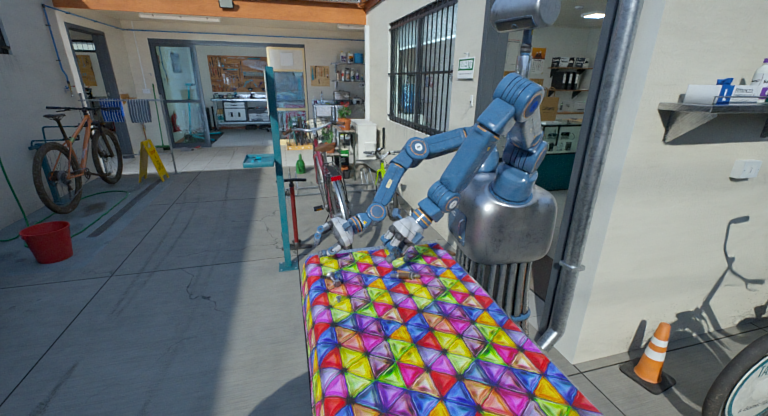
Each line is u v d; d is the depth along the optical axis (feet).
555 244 10.884
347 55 24.950
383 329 2.908
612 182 5.169
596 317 5.988
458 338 2.820
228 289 8.314
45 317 7.258
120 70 20.691
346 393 2.293
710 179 5.568
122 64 21.024
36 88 13.469
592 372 6.096
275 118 7.934
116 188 15.560
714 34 4.616
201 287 8.376
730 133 5.334
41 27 14.063
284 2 17.169
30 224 11.698
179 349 6.464
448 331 2.897
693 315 6.777
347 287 3.487
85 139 13.532
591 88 5.335
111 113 16.704
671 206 5.538
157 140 23.883
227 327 7.051
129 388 5.642
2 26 12.113
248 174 18.190
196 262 9.498
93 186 15.789
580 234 5.530
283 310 7.594
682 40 4.512
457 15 9.150
